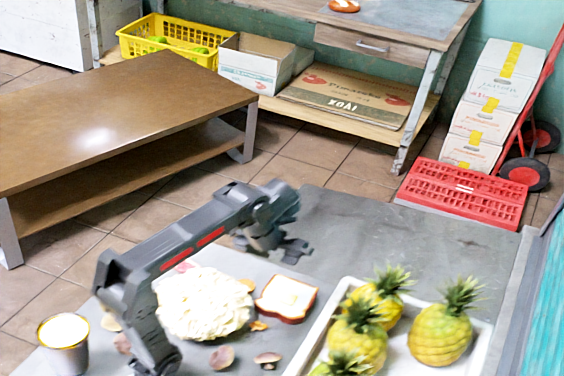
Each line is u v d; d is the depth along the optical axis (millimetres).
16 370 1234
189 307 1282
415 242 2630
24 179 2158
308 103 3124
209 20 3701
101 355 1281
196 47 3329
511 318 2287
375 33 2599
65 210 2436
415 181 2980
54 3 3217
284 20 3512
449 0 2927
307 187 2948
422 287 2411
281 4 2688
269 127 3340
